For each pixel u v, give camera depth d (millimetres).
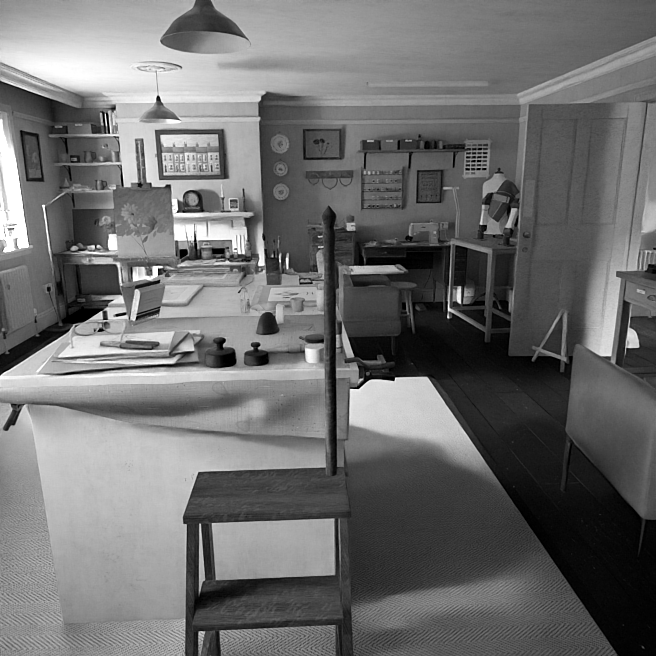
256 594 1371
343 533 1357
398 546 2201
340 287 4243
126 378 1472
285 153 6314
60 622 1838
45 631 1802
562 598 1914
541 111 4112
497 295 6832
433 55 4258
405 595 1938
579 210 4280
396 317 4574
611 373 2085
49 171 5973
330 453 1500
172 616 1844
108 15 3167
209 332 1893
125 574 1795
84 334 1720
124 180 5975
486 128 6345
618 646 1713
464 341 5074
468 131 6344
